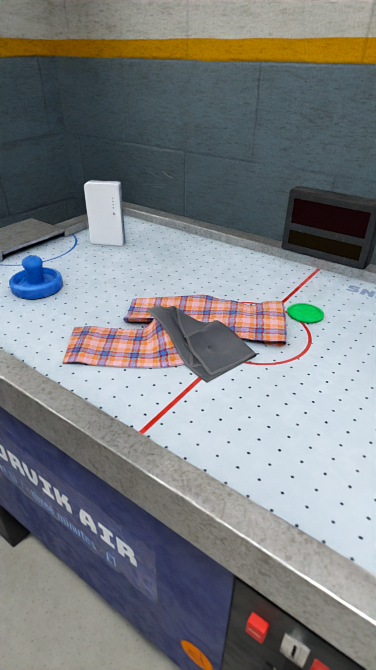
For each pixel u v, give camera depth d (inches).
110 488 20.97
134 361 24.16
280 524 15.16
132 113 50.08
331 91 36.59
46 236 38.25
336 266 33.70
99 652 38.36
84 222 41.32
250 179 44.90
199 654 24.22
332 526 16.02
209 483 16.56
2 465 31.09
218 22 39.56
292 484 17.55
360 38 33.67
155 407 21.24
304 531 15.85
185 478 16.75
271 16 36.71
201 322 26.52
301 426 20.24
